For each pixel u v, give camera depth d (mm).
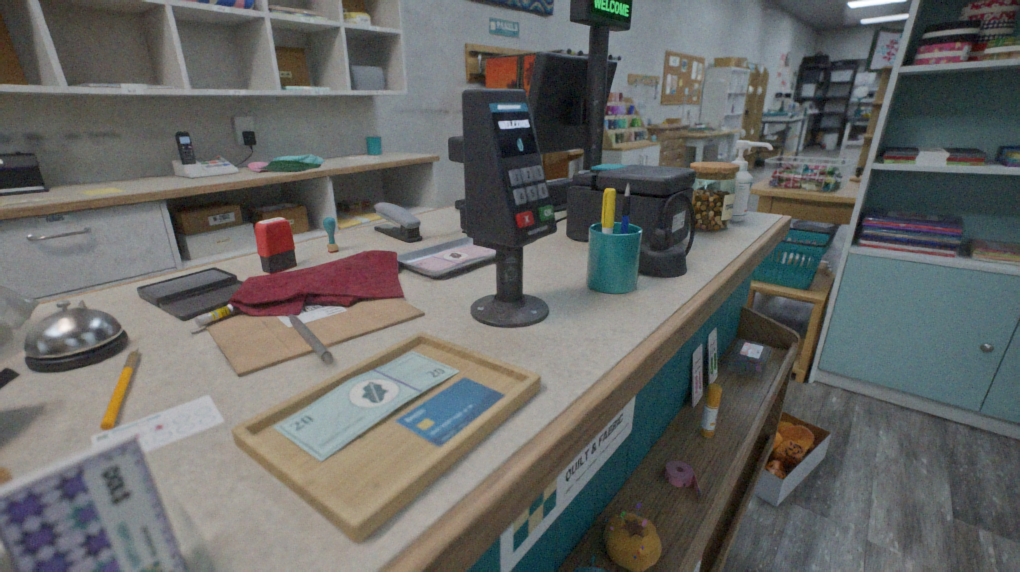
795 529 1352
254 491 326
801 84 12103
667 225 792
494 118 497
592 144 1051
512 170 507
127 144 1865
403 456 349
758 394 922
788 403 1913
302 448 358
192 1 1693
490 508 314
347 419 385
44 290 1428
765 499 1446
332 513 292
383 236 960
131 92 1605
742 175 994
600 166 877
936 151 1668
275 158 2136
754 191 2287
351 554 278
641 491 698
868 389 1945
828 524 1367
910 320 1763
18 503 212
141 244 1587
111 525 237
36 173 1619
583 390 435
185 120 1996
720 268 743
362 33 2331
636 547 565
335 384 431
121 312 621
